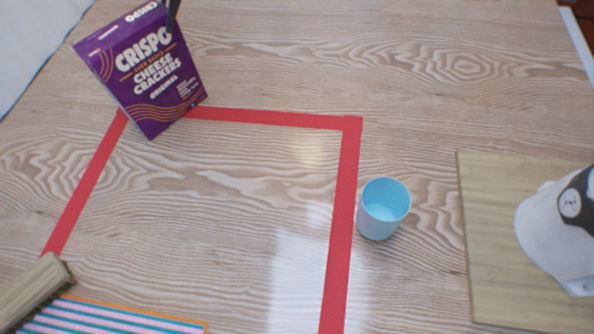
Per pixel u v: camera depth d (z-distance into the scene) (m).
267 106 0.675
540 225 0.447
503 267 0.466
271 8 0.852
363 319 0.458
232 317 0.470
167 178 0.601
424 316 0.454
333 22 0.804
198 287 0.496
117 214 0.569
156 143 0.645
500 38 0.736
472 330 0.440
